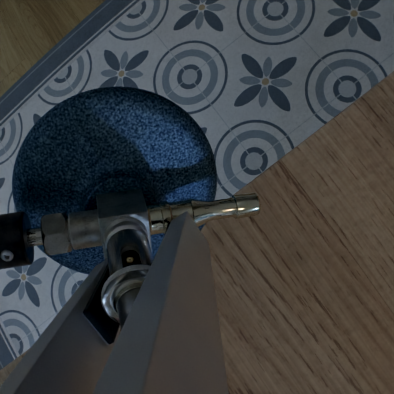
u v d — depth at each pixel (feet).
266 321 0.699
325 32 3.163
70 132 0.473
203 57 3.432
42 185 0.493
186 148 0.515
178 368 0.208
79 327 0.344
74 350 0.322
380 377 0.636
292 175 0.712
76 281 3.554
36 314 3.639
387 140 0.672
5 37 4.095
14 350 3.673
